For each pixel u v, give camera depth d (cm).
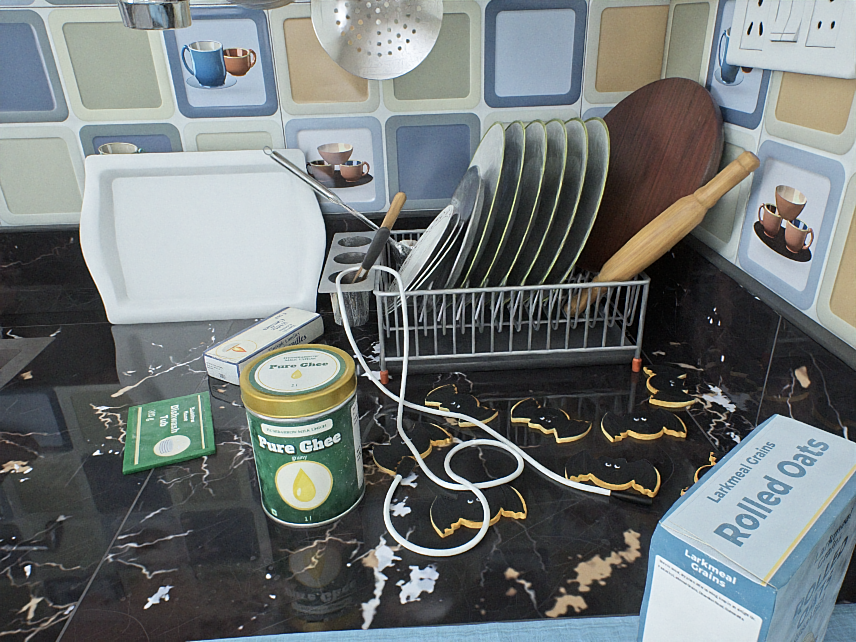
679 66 89.2
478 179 78.1
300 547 56.6
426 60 93.3
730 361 75.3
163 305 101.1
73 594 52.9
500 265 87.1
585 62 94.5
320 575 53.7
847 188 56.7
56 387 83.5
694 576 29.6
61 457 69.8
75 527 59.9
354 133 97.3
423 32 67.8
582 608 50.0
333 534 57.9
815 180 61.1
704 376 81.1
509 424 72.7
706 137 75.1
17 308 105.2
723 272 76.1
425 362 85.8
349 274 83.4
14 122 94.3
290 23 90.4
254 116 95.5
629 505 60.2
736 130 74.6
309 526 58.6
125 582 53.8
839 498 31.7
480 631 48.2
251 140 97.0
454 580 52.8
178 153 95.9
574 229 83.4
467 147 99.0
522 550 55.5
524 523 58.4
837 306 58.8
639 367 82.4
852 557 54.0
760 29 68.0
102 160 95.7
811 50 59.4
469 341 91.1
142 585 53.4
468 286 84.1
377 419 74.4
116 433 73.5
